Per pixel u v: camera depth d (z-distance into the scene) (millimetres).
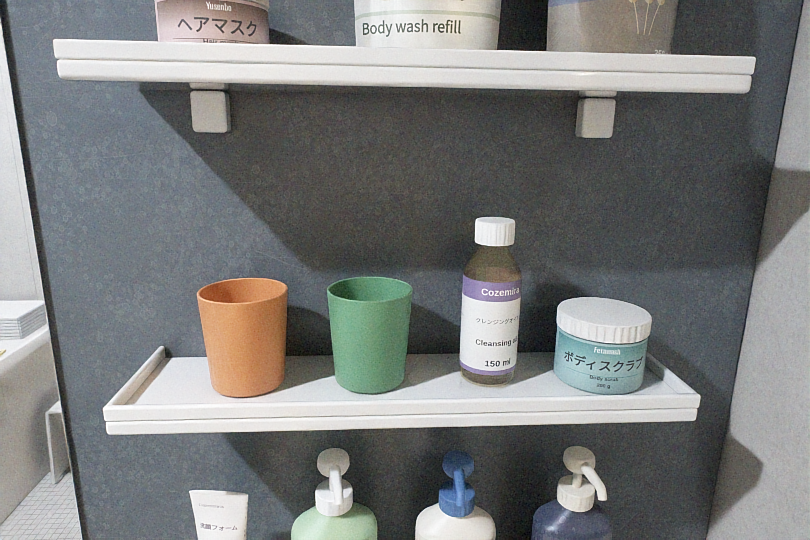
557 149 533
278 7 484
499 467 618
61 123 495
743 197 558
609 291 574
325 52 379
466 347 501
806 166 512
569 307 517
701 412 618
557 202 546
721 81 403
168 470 590
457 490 493
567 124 527
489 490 624
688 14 510
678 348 596
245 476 598
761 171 553
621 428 616
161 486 594
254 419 446
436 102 514
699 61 398
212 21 392
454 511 530
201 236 530
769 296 560
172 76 376
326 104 507
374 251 545
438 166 529
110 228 522
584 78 395
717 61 399
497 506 631
